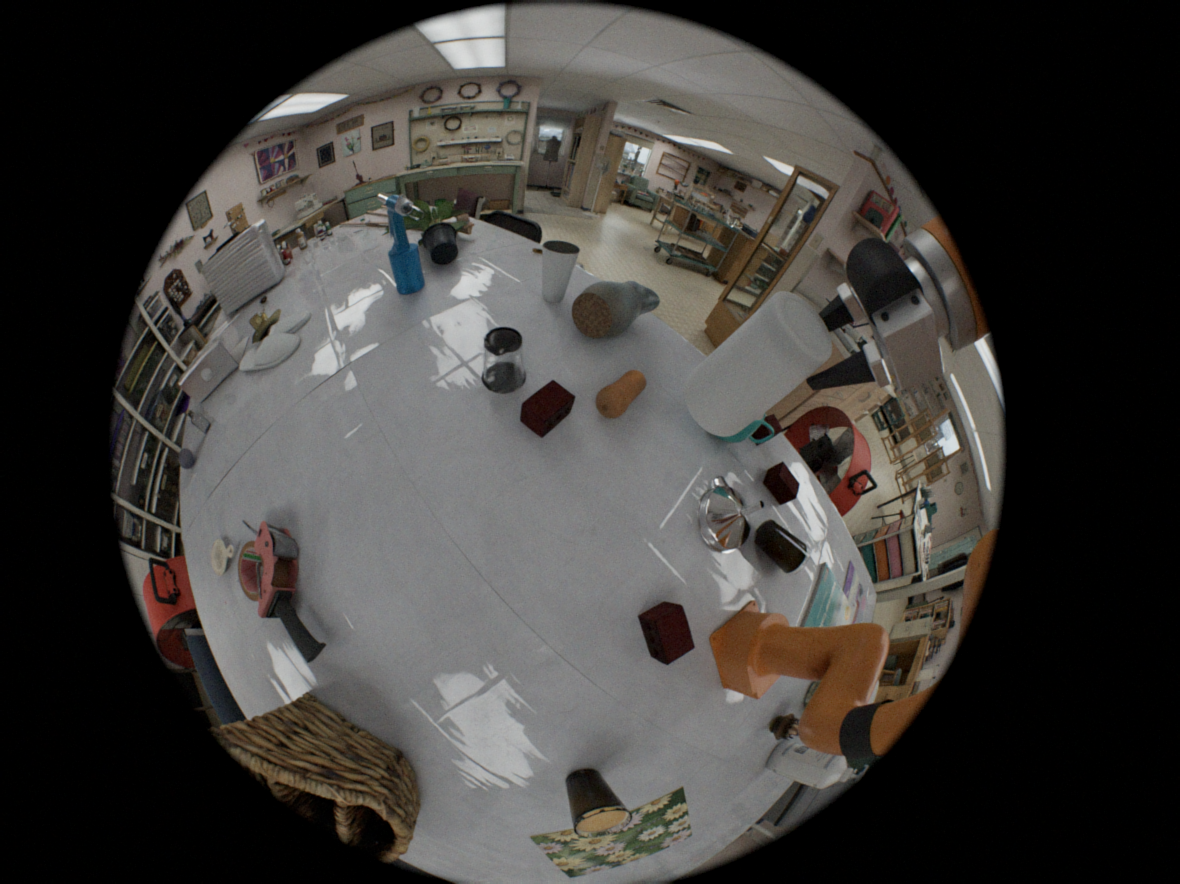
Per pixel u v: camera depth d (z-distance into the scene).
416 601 0.287
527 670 0.269
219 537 0.206
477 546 0.337
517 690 0.253
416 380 0.442
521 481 0.390
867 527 1.418
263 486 0.289
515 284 0.626
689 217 2.024
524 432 0.428
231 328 0.439
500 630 0.291
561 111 2.485
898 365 0.057
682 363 0.583
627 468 0.428
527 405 0.390
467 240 0.760
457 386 0.449
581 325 0.520
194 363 0.207
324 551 0.282
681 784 0.159
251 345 0.418
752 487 0.455
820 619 0.314
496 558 0.335
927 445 1.787
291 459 0.327
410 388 0.433
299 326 0.462
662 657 0.261
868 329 1.205
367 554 0.299
